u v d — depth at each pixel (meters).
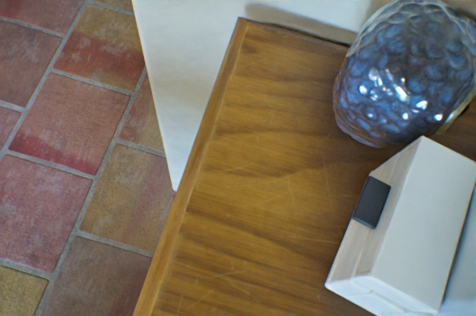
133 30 1.169
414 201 0.171
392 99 0.188
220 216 0.222
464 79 0.181
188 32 0.345
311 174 0.237
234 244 0.217
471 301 0.143
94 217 0.959
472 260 0.154
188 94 0.451
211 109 0.250
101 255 0.928
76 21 1.163
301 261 0.218
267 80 0.258
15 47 1.110
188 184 0.230
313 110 0.253
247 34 0.271
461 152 0.252
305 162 0.240
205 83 0.417
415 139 0.207
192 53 0.373
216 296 0.207
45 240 0.929
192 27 0.337
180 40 0.359
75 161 1.006
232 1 0.296
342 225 0.227
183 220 0.220
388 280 0.157
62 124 1.039
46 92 1.069
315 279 0.215
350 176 0.239
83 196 0.975
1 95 1.053
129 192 0.990
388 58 0.182
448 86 0.180
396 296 0.164
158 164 1.024
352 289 0.184
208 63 0.381
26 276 0.896
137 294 0.905
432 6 0.190
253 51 0.266
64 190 0.976
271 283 0.212
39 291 0.888
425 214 0.169
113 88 1.094
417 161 0.178
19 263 0.905
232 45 0.270
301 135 0.246
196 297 0.206
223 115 0.246
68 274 0.906
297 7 0.283
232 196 0.227
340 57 0.271
